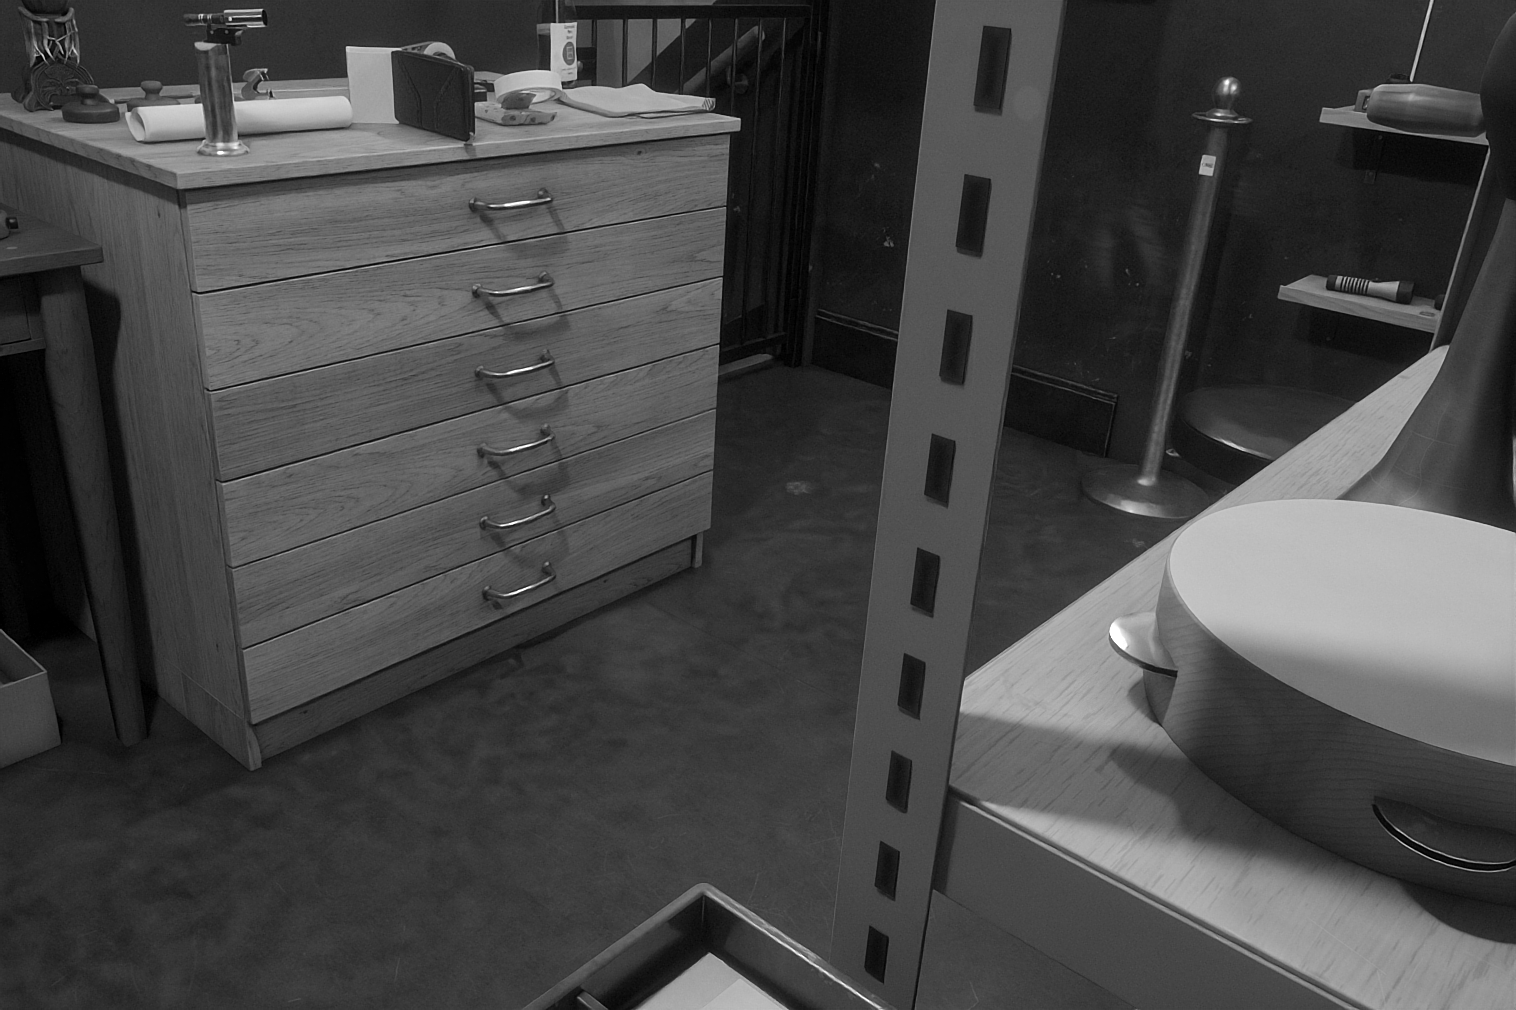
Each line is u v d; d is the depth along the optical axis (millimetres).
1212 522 505
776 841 1796
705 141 2149
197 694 1919
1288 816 404
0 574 2092
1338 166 2691
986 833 408
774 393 3528
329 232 1665
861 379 3674
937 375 368
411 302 1797
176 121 1629
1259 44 2727
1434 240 2611
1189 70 2838
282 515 1746
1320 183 2724
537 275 1959
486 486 2017
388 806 1814
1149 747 443
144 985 1491
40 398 2006
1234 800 418
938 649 397
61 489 2059
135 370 1737
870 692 421
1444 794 371
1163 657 448
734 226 3787
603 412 2168
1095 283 3130
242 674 1791
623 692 2118
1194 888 378
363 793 1837
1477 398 580
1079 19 2971
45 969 1504
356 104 1870
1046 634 512
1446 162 2557
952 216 350
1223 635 421
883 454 3163
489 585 2091
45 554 2201
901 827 429
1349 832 391
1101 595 546
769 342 3619
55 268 1579
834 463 3089
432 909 1633
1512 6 2412
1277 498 657
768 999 406
